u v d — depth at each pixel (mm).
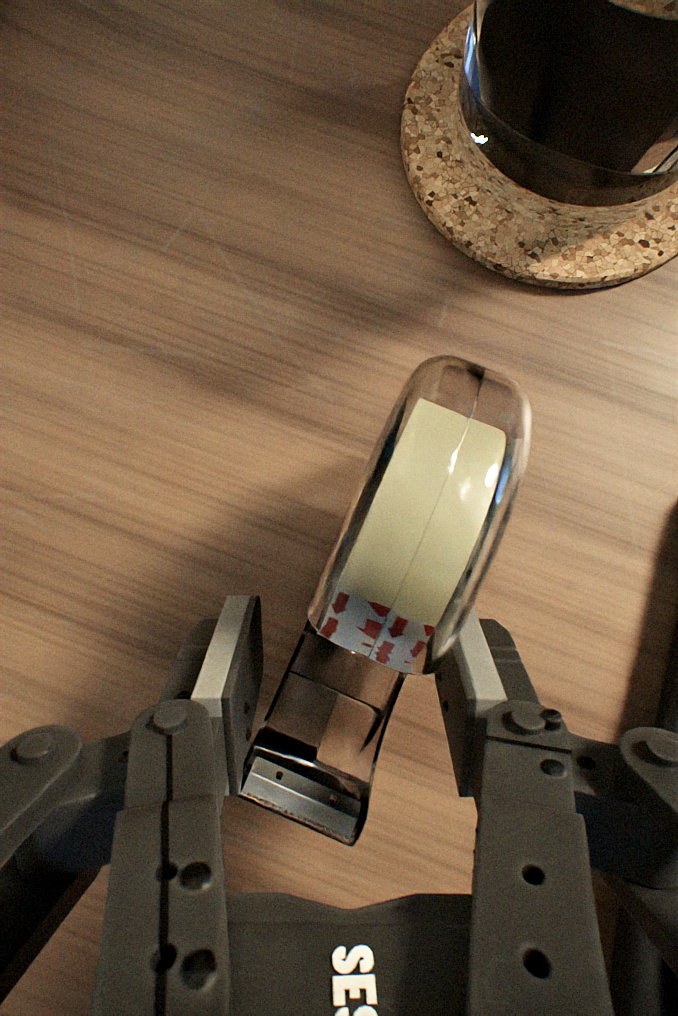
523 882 68
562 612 170
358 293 185
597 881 159
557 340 183
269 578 171
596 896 159
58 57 197
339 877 159
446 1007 63
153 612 169
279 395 180
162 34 199
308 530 173
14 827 83
